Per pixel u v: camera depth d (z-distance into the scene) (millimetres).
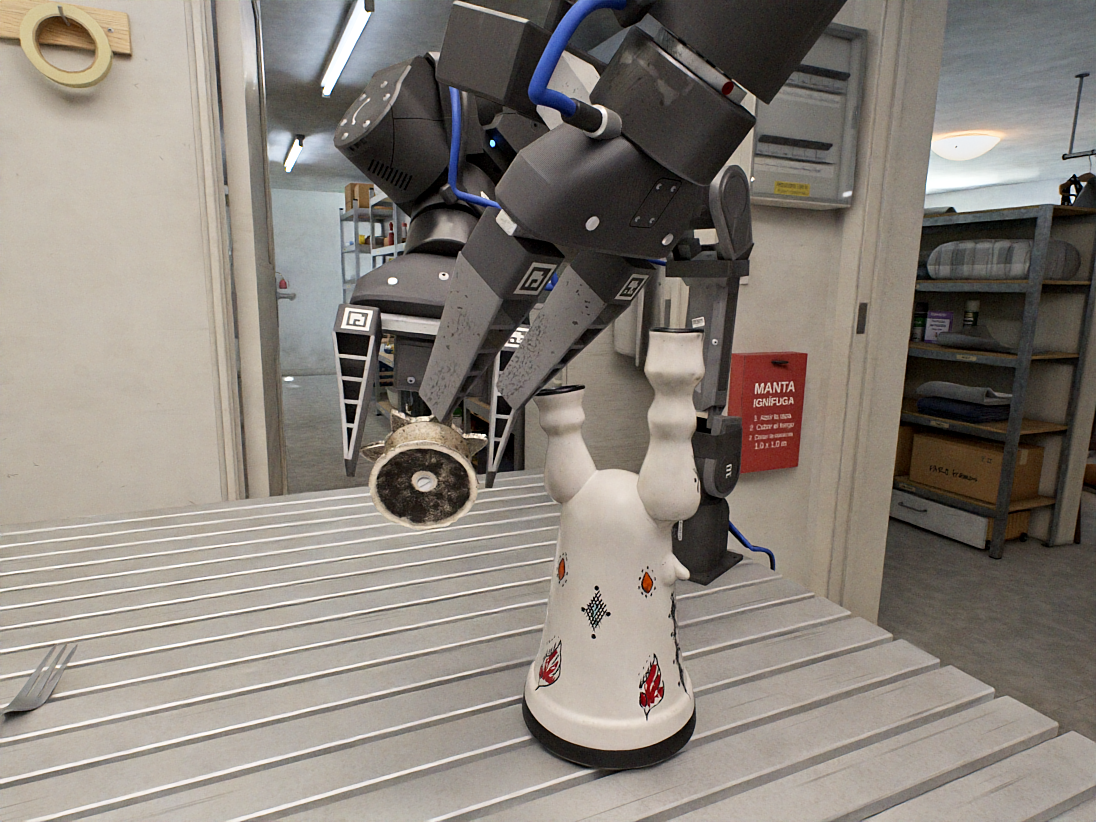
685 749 491
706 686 557
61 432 1155
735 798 434
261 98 2045
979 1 2349
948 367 3334
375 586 727
